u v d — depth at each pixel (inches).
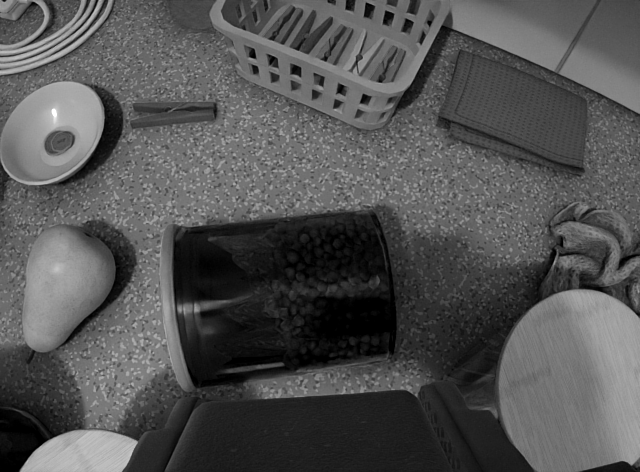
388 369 15.08
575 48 17.59
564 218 16.76
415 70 15.15
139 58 18.43
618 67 17.34
